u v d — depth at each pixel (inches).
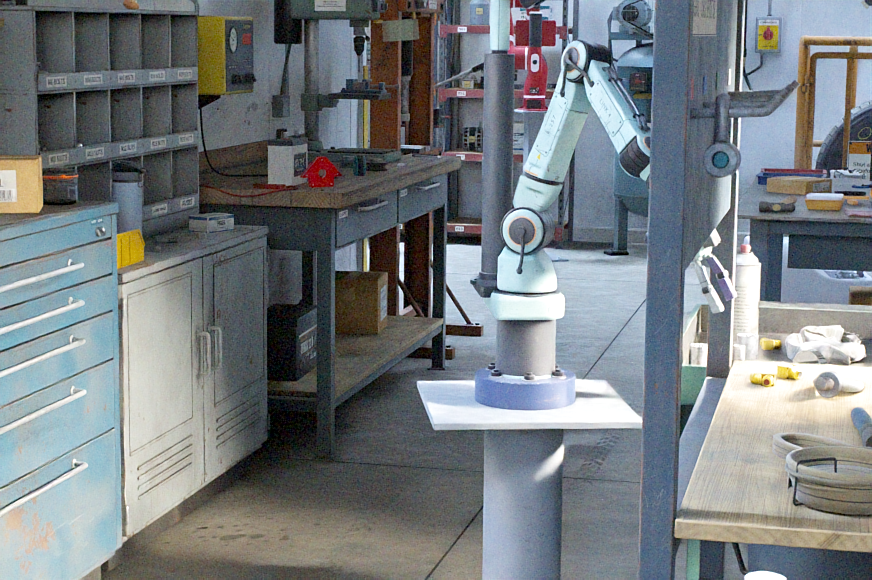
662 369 78.12
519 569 115.95
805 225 219.76
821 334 136.52
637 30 444.79
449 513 207.33
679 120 76.37
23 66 176.57
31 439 154.55
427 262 329.75
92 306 165.88
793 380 110.54
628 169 106.31
